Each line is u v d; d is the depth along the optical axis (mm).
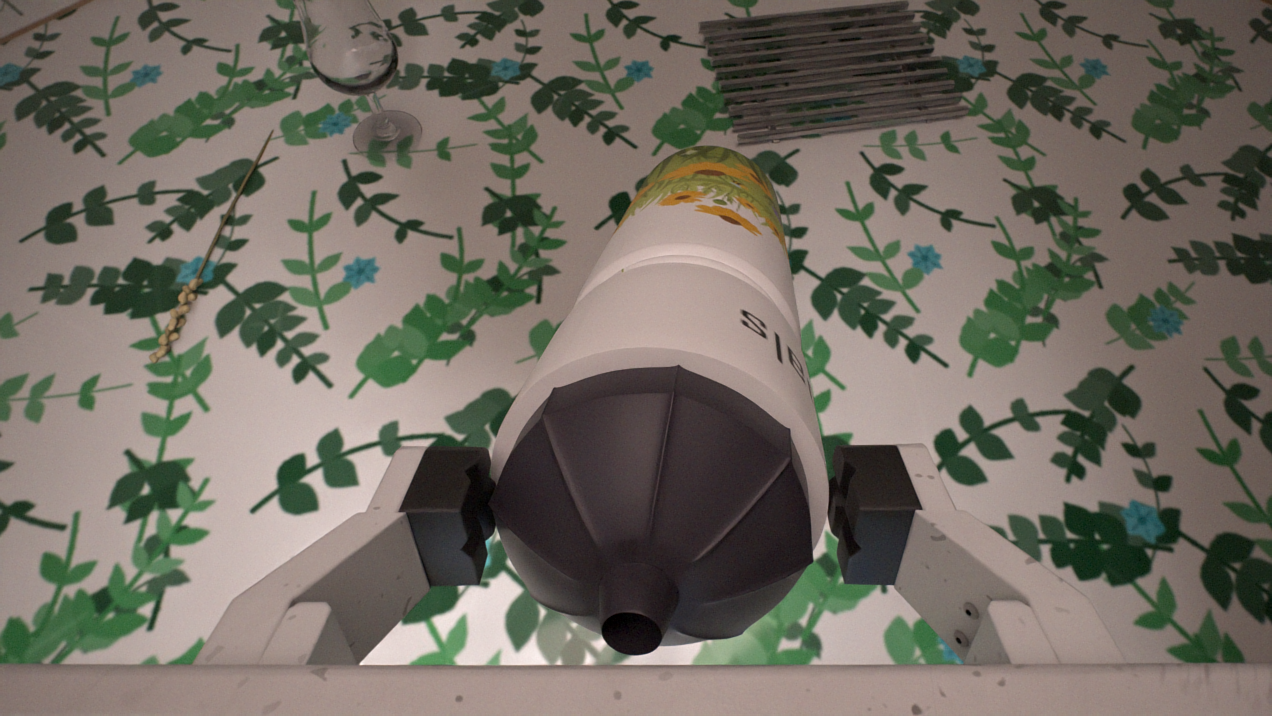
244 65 601
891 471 109
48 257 502
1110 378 488
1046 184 571
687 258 161
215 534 415
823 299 510
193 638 388
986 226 548
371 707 69
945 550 99
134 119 567
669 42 635
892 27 639
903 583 110
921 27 658
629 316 123
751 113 588
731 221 185
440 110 584
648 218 189
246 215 526
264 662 81
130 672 73
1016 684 71
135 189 534
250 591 90
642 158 567
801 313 503
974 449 459
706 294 134
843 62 621
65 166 542
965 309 510
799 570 114
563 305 499
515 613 401
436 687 71
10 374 458
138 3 634
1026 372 487
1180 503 446
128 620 391
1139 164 585
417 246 518
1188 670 72
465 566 111
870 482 107
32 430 441
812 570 418
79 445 437
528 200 543
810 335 495
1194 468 458
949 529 99
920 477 108
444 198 540
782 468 106
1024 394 479
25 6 599
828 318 502
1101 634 83
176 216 523
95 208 524
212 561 408
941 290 517
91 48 604
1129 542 433
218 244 512
